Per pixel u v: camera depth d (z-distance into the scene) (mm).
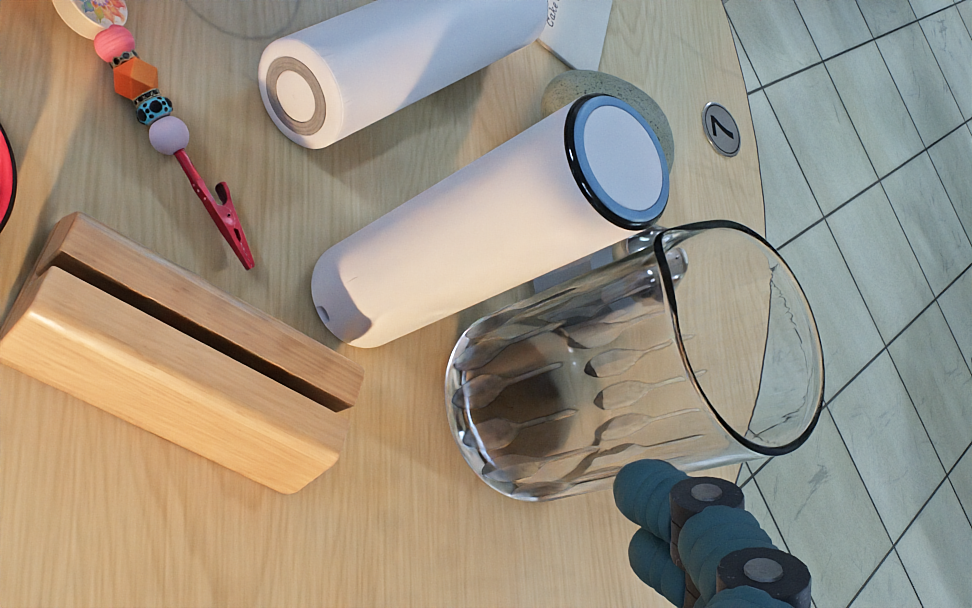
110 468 368
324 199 460
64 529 353
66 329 339
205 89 438
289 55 426
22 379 358
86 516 359
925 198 2543
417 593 433
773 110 2208
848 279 2204
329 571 410
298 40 423
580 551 496
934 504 2163
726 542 157
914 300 2360
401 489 442
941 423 2278
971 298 2546
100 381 356
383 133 493
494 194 352
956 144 2750
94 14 398
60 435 361
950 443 2278
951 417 2314
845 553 1917
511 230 351
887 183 2440
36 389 360
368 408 444
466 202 363
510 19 503
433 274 384
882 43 2641
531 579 473
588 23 614
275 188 446
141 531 369
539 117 567
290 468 390
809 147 2259
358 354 448
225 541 387
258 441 378
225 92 444
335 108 425
